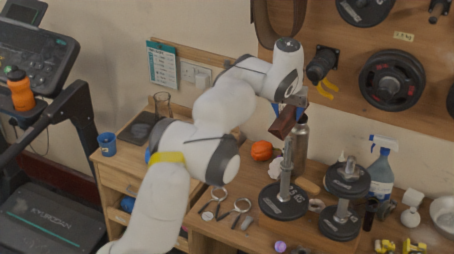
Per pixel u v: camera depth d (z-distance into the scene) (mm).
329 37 1732
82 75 2484
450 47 1559
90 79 2472
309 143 2045
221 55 2007
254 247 1683
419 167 1863
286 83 1422
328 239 1626
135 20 2129
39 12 2066
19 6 2093
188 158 1128
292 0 1723
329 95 1739
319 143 2021
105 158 2002
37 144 3023
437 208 1776
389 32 1624
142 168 1956
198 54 2044
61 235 2562
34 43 2026
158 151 1153
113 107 2504
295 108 1719
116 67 2339
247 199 1829
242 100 1207
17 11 2088
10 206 2713
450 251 1667
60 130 2830
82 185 2972
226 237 1716
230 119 1173
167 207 1086
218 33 1964
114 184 2052
